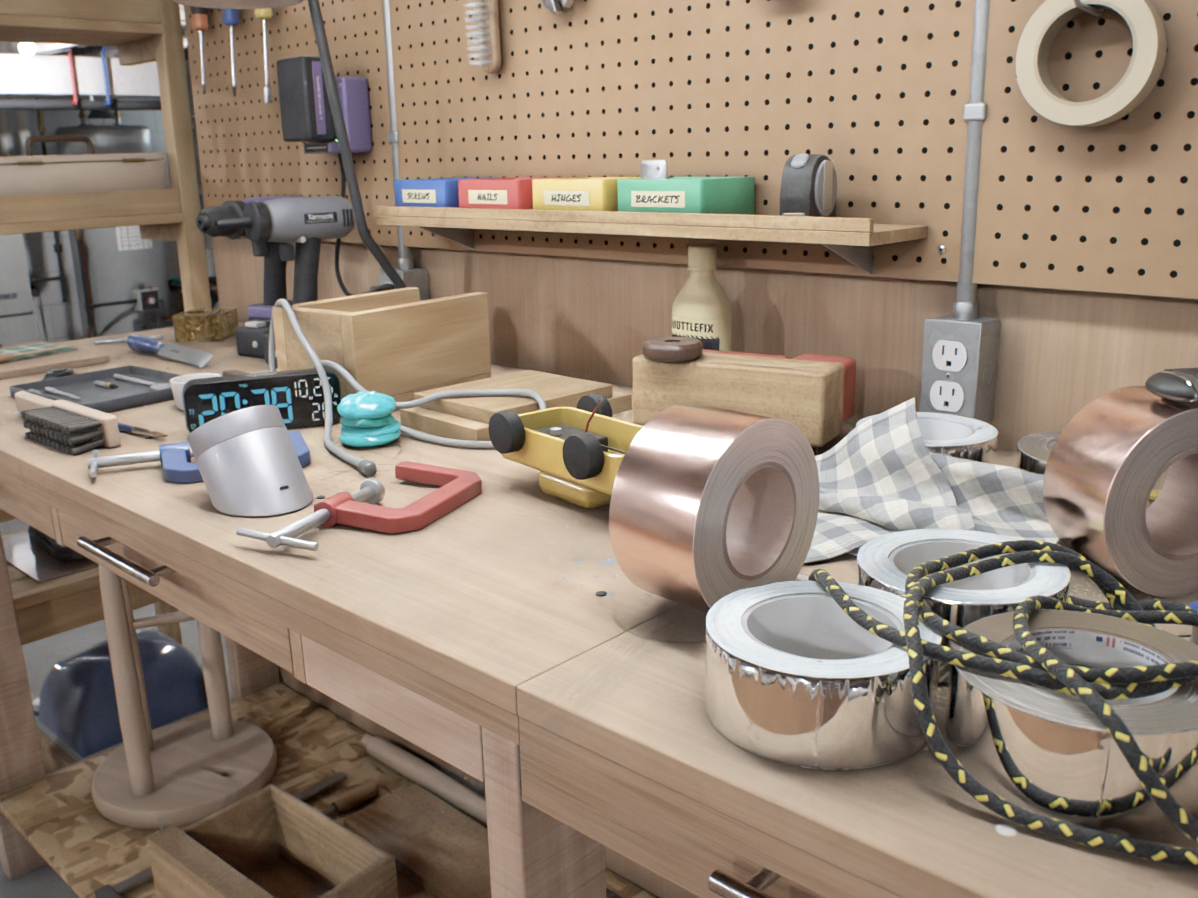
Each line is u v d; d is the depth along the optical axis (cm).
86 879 156.6
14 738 178.7
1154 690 46.7
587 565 76.2
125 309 610.3
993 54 93.6
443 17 140.3
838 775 49.8
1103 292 91.7
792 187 100.4
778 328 118.3
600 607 69.0
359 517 83.7
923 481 85.5
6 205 174.0
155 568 102.6
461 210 128.9
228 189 186.3
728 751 52.0
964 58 95.5
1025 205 94.6
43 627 190.0
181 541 84.8
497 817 76.9
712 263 114.3
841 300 112.2
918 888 43.5
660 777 52.6
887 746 50.2
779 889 59.6
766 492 68.3
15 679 177.3
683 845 64.2
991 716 46.9
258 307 161.0
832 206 103.8
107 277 603.5
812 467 67.8
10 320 552.0
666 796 52.7
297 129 150.9
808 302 115.0
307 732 197.2
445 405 113.9
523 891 76.8
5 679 176.0
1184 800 44.6
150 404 130.7
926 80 98.3
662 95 119.0
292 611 74.8
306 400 116.2
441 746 79.9
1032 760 45.6
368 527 83.6
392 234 157.3
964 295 99.9
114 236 598.9
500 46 133.1
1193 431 65.3
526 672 60.5
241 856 154.4
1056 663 46.6
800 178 100.0
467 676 61.9
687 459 62.0
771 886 60.0
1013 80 93.0
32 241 623.4
